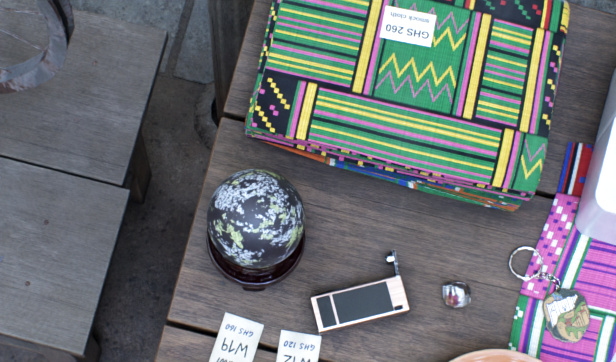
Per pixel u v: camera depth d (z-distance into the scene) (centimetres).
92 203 148.9
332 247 119.7
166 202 201.0
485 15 118.9
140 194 195.7
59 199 148.9
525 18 119.1
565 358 117.6
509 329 118.2
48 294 146.0
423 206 121.0
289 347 116.9
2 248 147.2
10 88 135.9
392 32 118.1
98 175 149.9
